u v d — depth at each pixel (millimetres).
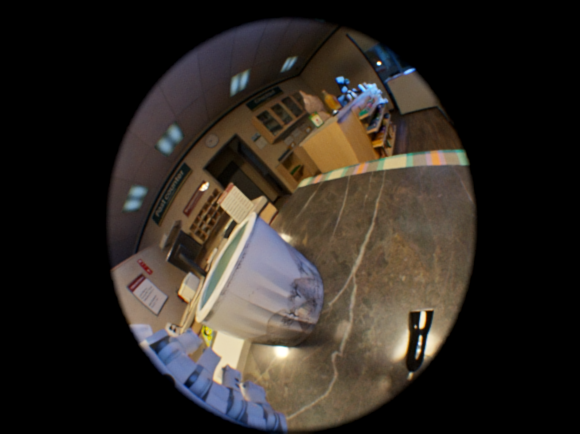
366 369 67
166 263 1491
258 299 108
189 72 502
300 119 2829
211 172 3215
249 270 108
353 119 967
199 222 1892
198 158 1888
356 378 66
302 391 85
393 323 82
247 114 2191
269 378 123
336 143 1049
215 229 2270
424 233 103
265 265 123
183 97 771
